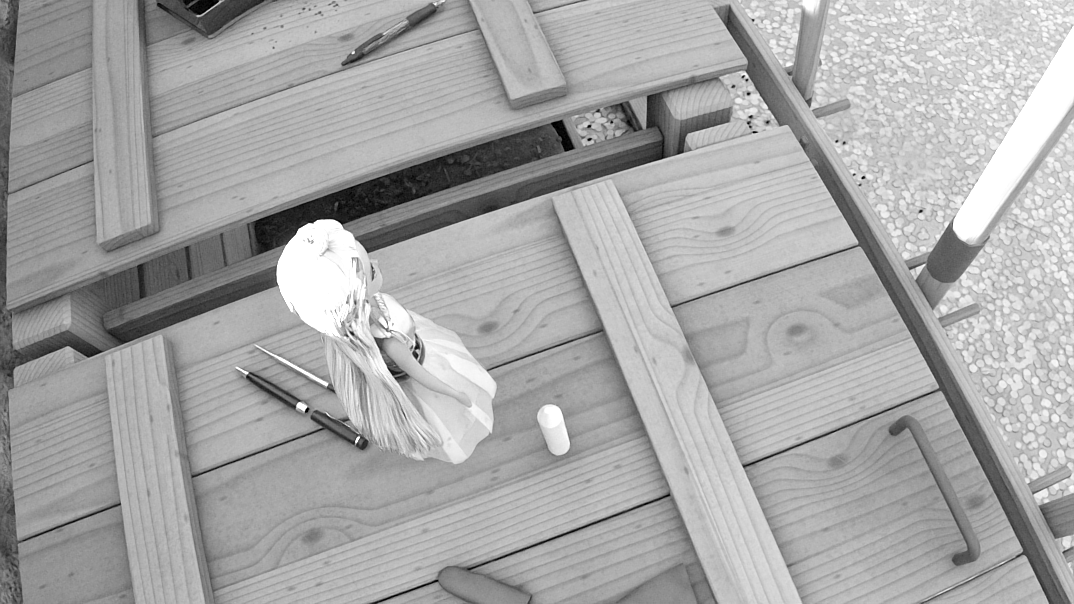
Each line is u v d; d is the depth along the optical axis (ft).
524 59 2.274
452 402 1.497
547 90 2.239
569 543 1.801
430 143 2.222
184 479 1.794
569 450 1.884
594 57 2.355
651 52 2.367
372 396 1.303
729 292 2.048
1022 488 1.999
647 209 2.141
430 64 2.342
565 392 1.938
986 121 6.118
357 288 1.033
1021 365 5.287
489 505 1.831
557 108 2.274
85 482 1.829
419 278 2.053
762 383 1.954
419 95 2.293
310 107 2.278
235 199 2.149
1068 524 1.862
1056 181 5.913
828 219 2.140
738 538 1.752
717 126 2.321
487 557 1.786
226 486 1.835
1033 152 1.491
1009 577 1.780
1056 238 5.697
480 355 1.972
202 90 2.313
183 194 2.158
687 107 2.348
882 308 2.039
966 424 2.146
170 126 2.258
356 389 1.334
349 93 2.298
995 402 5.178
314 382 1.939
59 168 2.202
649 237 2.107
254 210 2.134
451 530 1.808
